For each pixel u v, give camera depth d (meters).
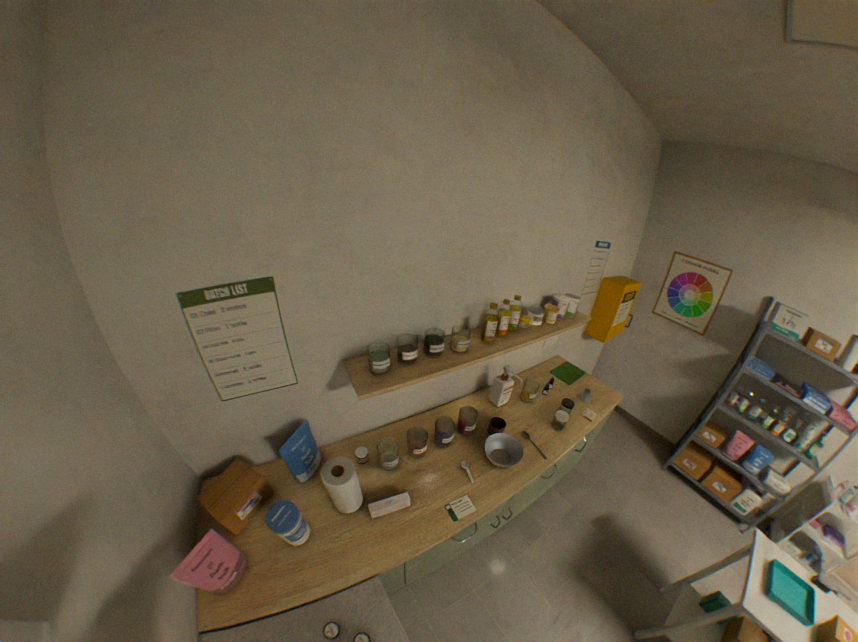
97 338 0.415
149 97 0.291
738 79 0.454
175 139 0.375
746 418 1.113
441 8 0.474
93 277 0.379
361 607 0.520
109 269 0.401
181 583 0.408
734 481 1.163
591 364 2.573
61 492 0.199
